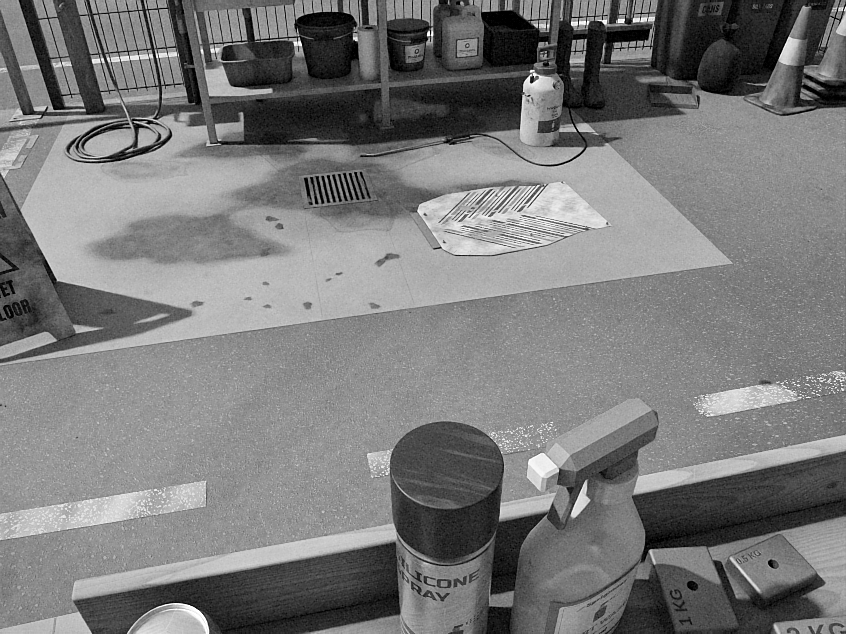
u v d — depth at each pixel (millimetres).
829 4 3878
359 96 3804
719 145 3255
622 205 2794
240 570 512
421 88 3893
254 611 546
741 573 573
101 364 2063
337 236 2627
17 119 3618
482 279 2389
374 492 1680
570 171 3042
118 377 2016
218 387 1979
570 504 431
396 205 2813
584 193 2878
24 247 2029
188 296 2331
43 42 3528
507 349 2097
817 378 1975
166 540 1576
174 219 2748
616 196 2855
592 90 3664
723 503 600
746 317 2207
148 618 447
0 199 1962
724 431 1821
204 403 1928
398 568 465
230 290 2356
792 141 3290
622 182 2955
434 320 2214
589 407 1899
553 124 3193
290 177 3027
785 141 3290
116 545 1565
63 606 1446
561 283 2365
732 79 3728
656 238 2591
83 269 2471
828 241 2567
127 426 1861
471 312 2245
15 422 1875
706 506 597
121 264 2494
